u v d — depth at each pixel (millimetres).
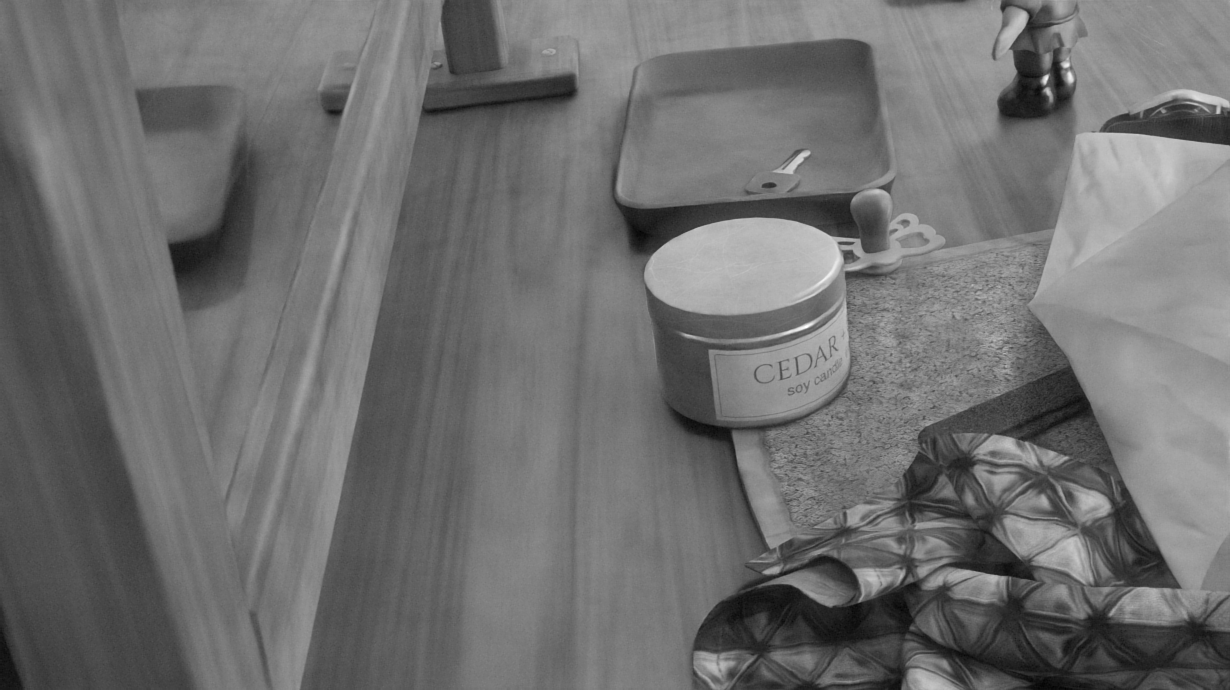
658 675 552
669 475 647
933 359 691
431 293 792
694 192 846
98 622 292
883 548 543
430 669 565
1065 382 656
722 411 655
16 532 283
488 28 971
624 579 596
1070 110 895
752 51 957
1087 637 499
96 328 270
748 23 1053
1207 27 973
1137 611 490
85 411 274
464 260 817
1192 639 484
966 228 794
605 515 629
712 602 580
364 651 576
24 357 269
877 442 645
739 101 939
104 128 281
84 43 276
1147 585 557
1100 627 496
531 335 749
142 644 295
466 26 970
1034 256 756
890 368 688
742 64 959
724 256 670
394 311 780
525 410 697
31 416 274
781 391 651
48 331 267
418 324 767
